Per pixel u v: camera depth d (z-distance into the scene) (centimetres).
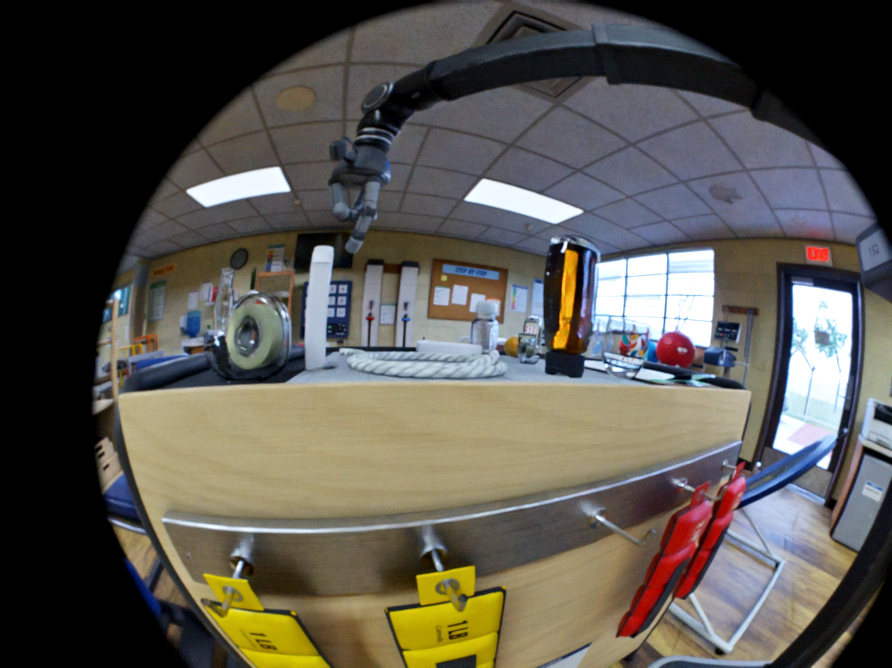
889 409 64.8
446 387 19.1
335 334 350.7
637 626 34.2
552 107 104.6
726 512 36.9
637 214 240.0
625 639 52.9
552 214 282.5
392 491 19.1
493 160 177.5
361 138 24.3
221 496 13.0
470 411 20.3
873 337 89.9
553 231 338.1
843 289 117.5
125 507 19.4
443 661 18.3
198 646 21.7
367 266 338.4
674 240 279.7
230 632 9.2
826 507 136.5
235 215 176.2
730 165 106.0
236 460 13.4
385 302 377.2
